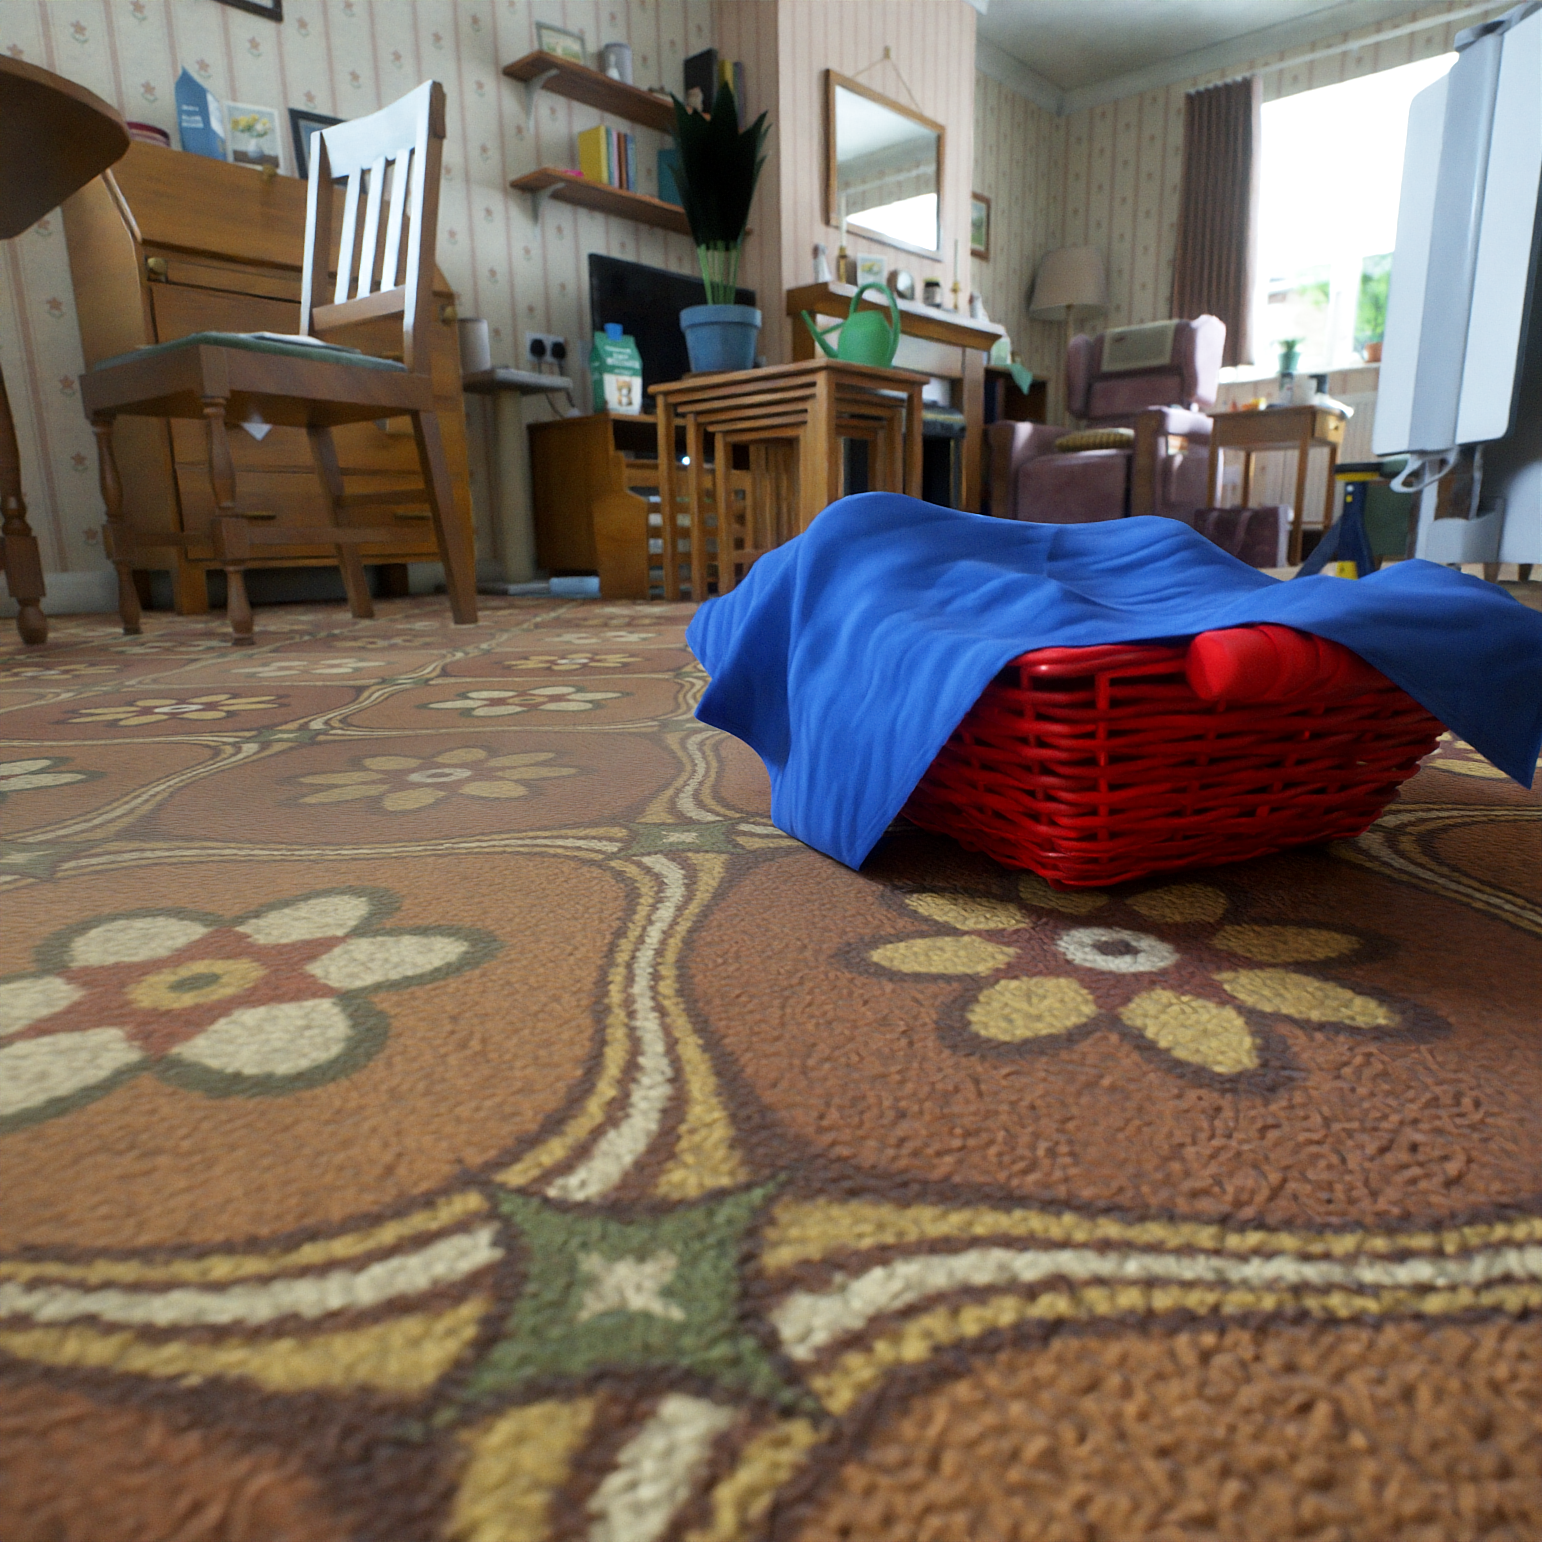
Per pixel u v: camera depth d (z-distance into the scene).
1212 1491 0.164
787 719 0.535
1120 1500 0.162
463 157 3.086
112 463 1.760
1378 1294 0.205
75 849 0.524
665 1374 0.188
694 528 2.492
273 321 2.338
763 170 3.696
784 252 3.712
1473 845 0.492
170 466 2.227
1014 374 4.998
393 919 0.419
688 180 2.346
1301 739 0.420
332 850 0.515
